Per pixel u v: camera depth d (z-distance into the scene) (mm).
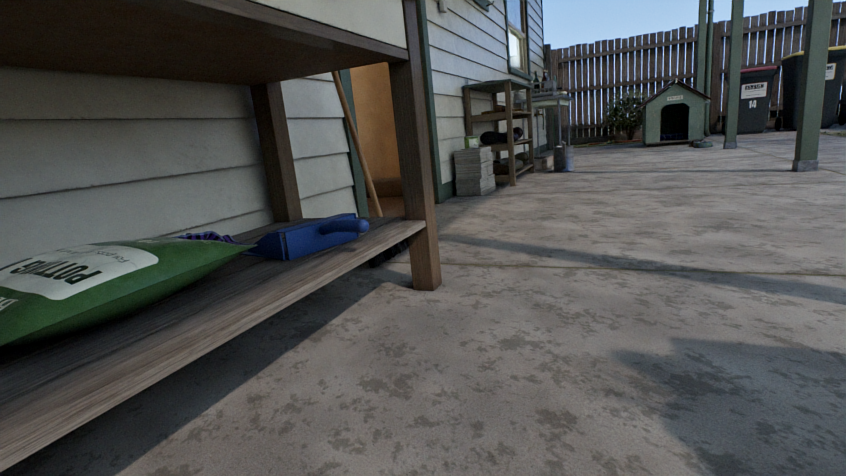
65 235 947
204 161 1263
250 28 706
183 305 727
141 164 1097
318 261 916
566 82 7911
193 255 747
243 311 670
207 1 585
